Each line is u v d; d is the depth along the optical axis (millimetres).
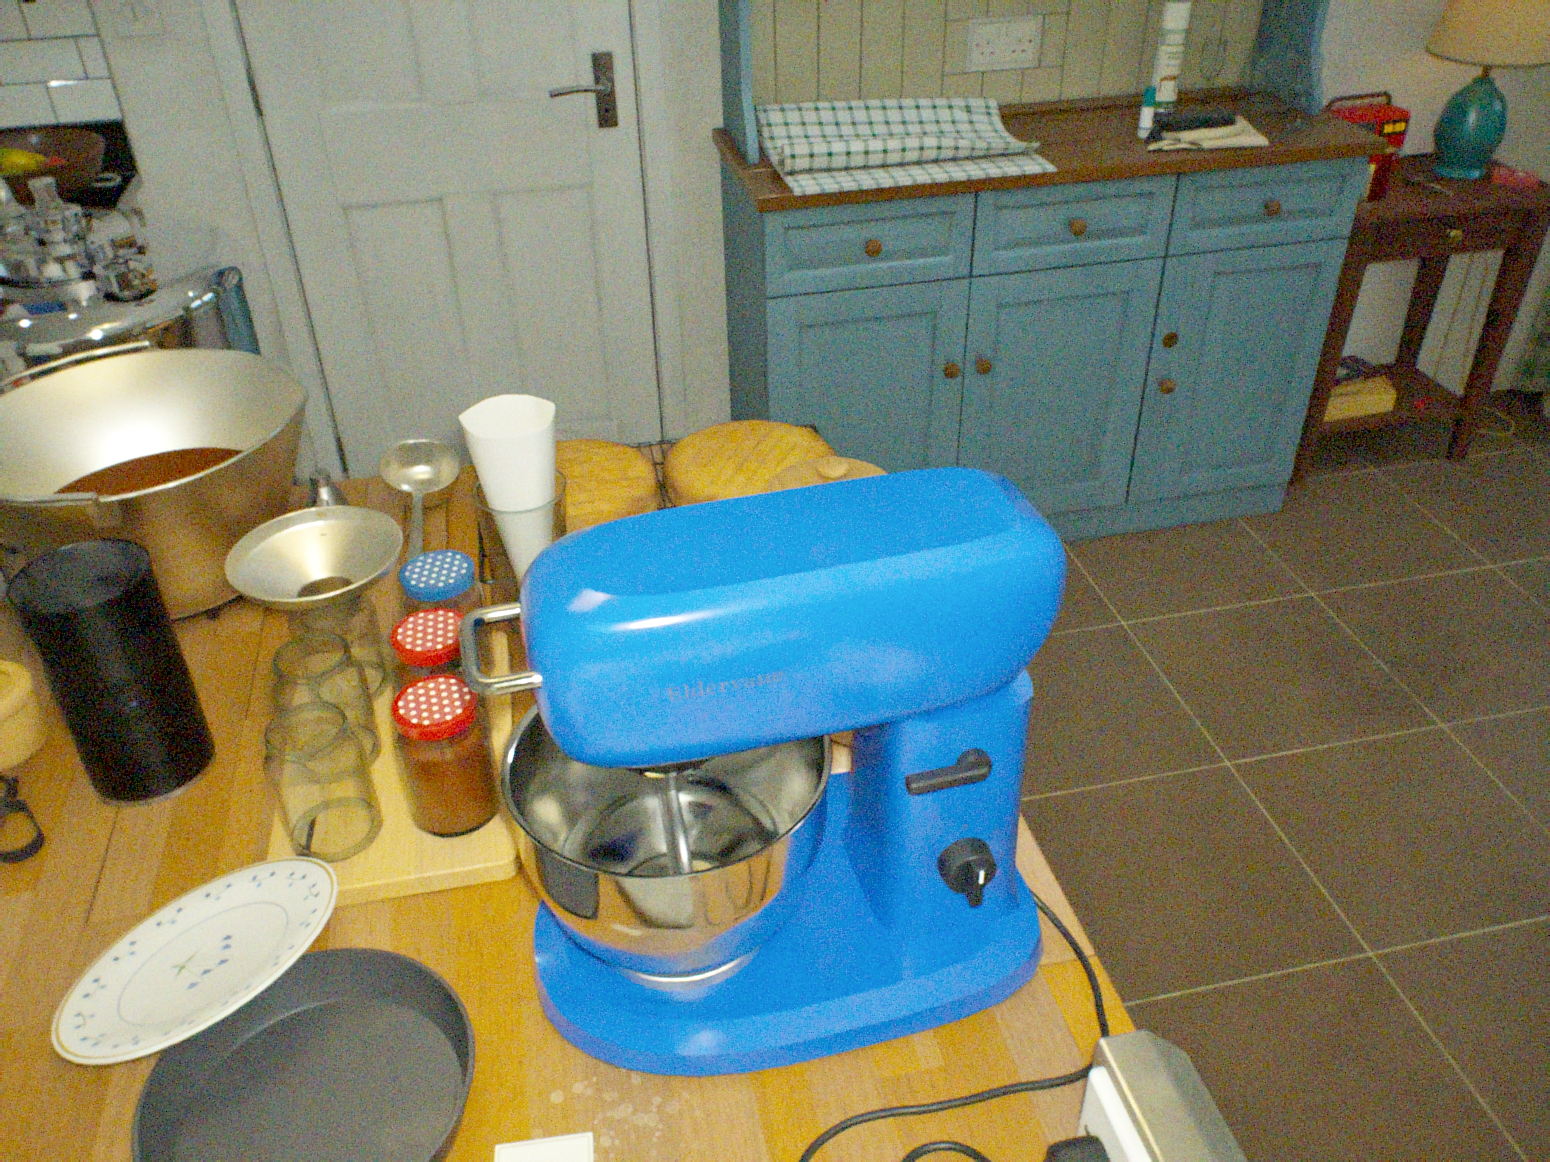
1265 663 2627
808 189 2365
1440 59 3020
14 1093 837
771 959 869
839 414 2679
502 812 1011
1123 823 2267
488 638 1143
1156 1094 700
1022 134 2651
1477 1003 1943
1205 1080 1846
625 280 2847
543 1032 867
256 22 2412
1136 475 2934
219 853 1009
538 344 2891
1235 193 2595
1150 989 1977
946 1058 844
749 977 857
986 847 844
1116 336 2725
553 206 2728
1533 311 3493
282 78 2474
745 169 2496
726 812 933
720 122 2743
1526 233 2926
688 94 2697
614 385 2983
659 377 2994
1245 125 2607
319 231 2648
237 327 1577
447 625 1030
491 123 2603
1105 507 2979
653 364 2975
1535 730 2443
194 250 1579
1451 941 2040
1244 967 2007
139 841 1021
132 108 2487
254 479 1191
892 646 728
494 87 2576
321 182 2596
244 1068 844
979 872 824
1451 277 3373
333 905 879
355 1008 881
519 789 837
